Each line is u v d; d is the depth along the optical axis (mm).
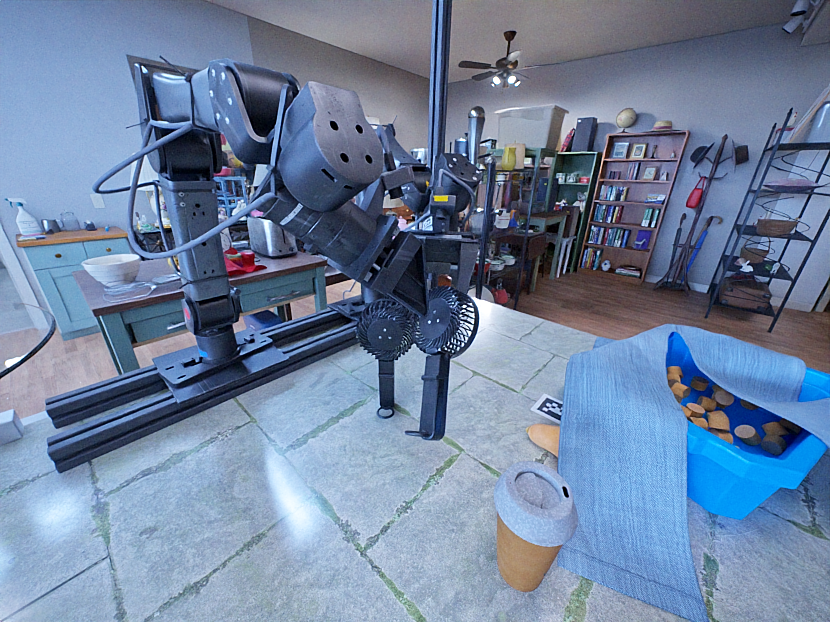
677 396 577
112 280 1190
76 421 532
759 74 3254
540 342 823
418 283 360
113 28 2563
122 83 2680
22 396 1944
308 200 252
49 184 2531
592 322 3109
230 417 552
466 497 426
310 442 505
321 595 324
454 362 727
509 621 309
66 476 441
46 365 2247
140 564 346
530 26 3289
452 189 483
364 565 350
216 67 260
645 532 377
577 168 4532
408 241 318
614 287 4105
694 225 3726
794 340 2854
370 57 4304
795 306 3528
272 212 279
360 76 4293
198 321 555
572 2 2814
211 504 409
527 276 3899
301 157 226
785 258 3487
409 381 658
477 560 357
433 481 446
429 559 356
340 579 337
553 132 3494
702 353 595
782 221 2951
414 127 5264
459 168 482
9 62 2248
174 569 342
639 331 2951
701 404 565
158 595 321
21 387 2021
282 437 513
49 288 2388
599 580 339
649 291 3992
